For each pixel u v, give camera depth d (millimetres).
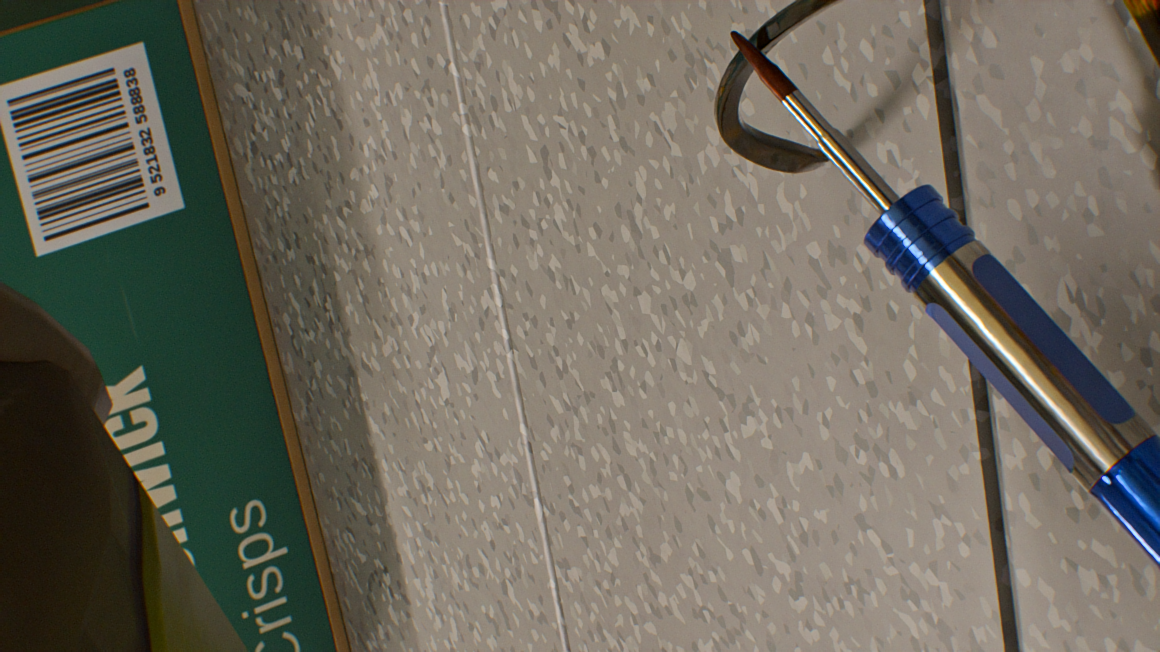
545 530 534
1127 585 365
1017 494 382
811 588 444
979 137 361
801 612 450
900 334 395
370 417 597
